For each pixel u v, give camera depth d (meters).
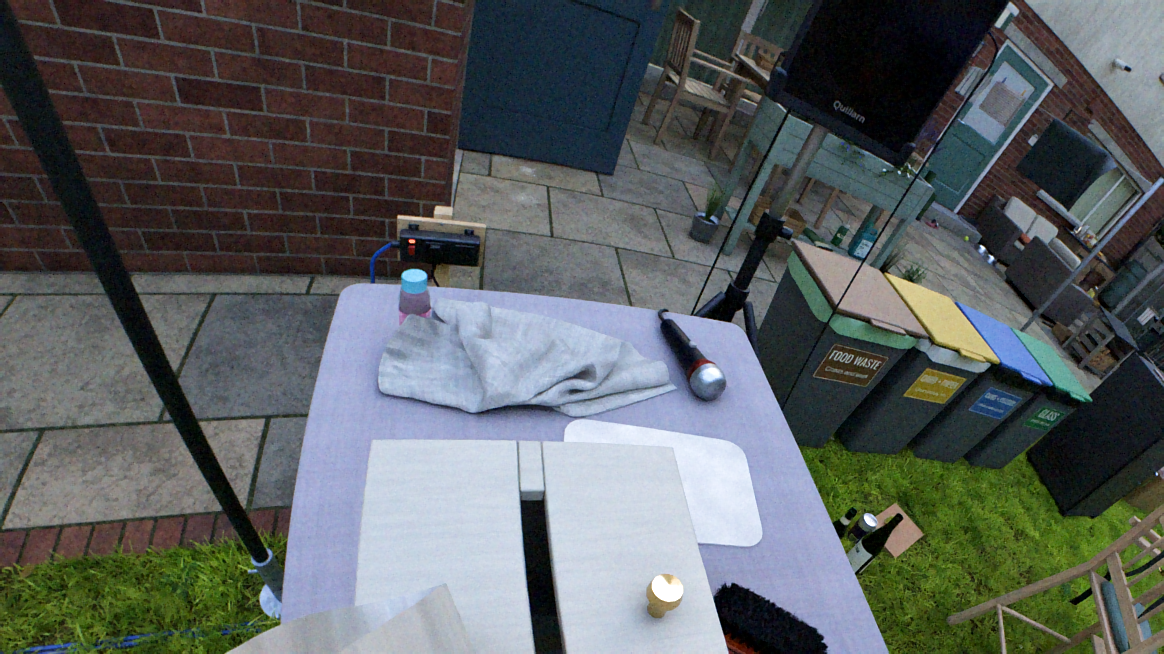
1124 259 7.498
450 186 1.441
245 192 0.919
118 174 0.690
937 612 1.885
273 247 1.087
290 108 0.820
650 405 0.655
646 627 0.297
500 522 0.279
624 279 1.996
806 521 0.691
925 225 5.266
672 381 0.698
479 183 1.871
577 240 1.987
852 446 2.088
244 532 0.680
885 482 2.079
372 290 0.513
